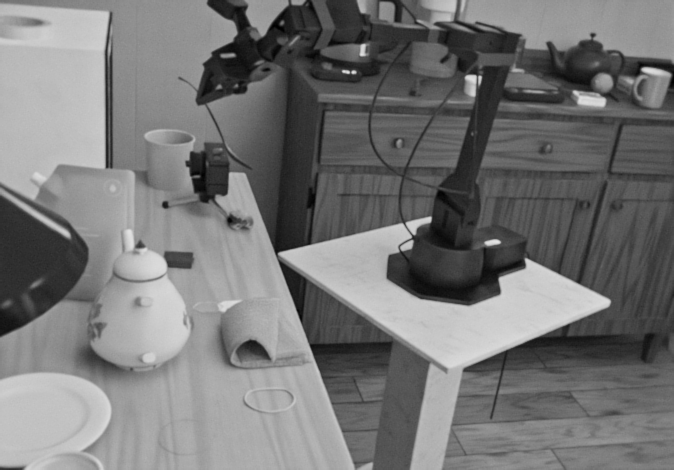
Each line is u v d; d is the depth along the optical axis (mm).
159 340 956
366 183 2066
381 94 1981
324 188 2043
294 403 969
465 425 2227
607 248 2354
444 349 1203
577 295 1427
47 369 975
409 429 1506
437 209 1401
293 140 2264
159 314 956
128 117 2278
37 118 1204
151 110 2285
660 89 2164
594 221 2310
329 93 1929
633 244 2371
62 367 982
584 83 2383
